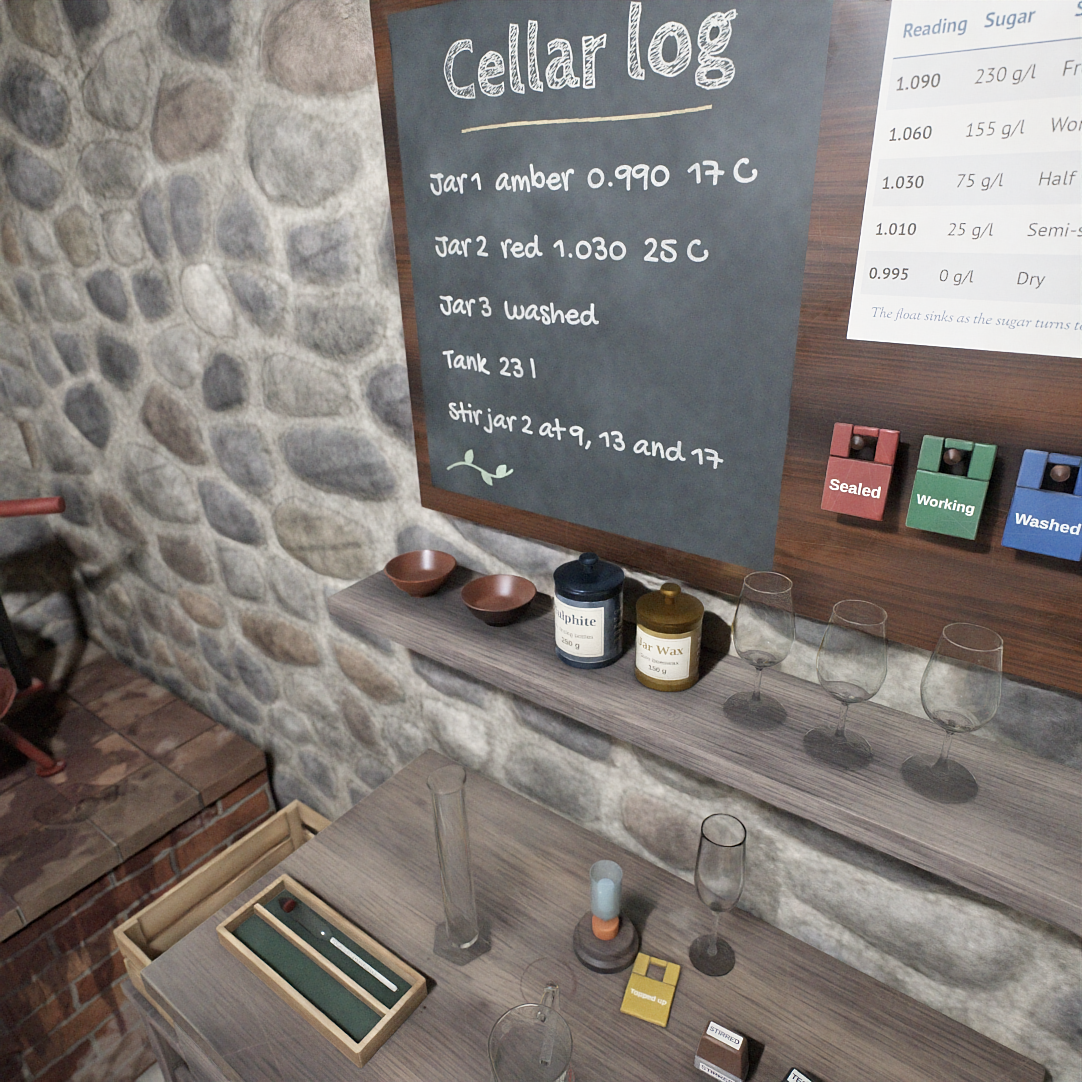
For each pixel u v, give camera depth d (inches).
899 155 24.39
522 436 37.94
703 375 31.06
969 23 22.23
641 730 31.64
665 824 43.38
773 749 30.09
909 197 24.64
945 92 23.13
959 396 25.82
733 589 33.83
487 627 39.07
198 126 45.80
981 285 24.32
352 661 57.20
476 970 38.68
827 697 33.00
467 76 32.64
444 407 40.45
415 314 39.36
